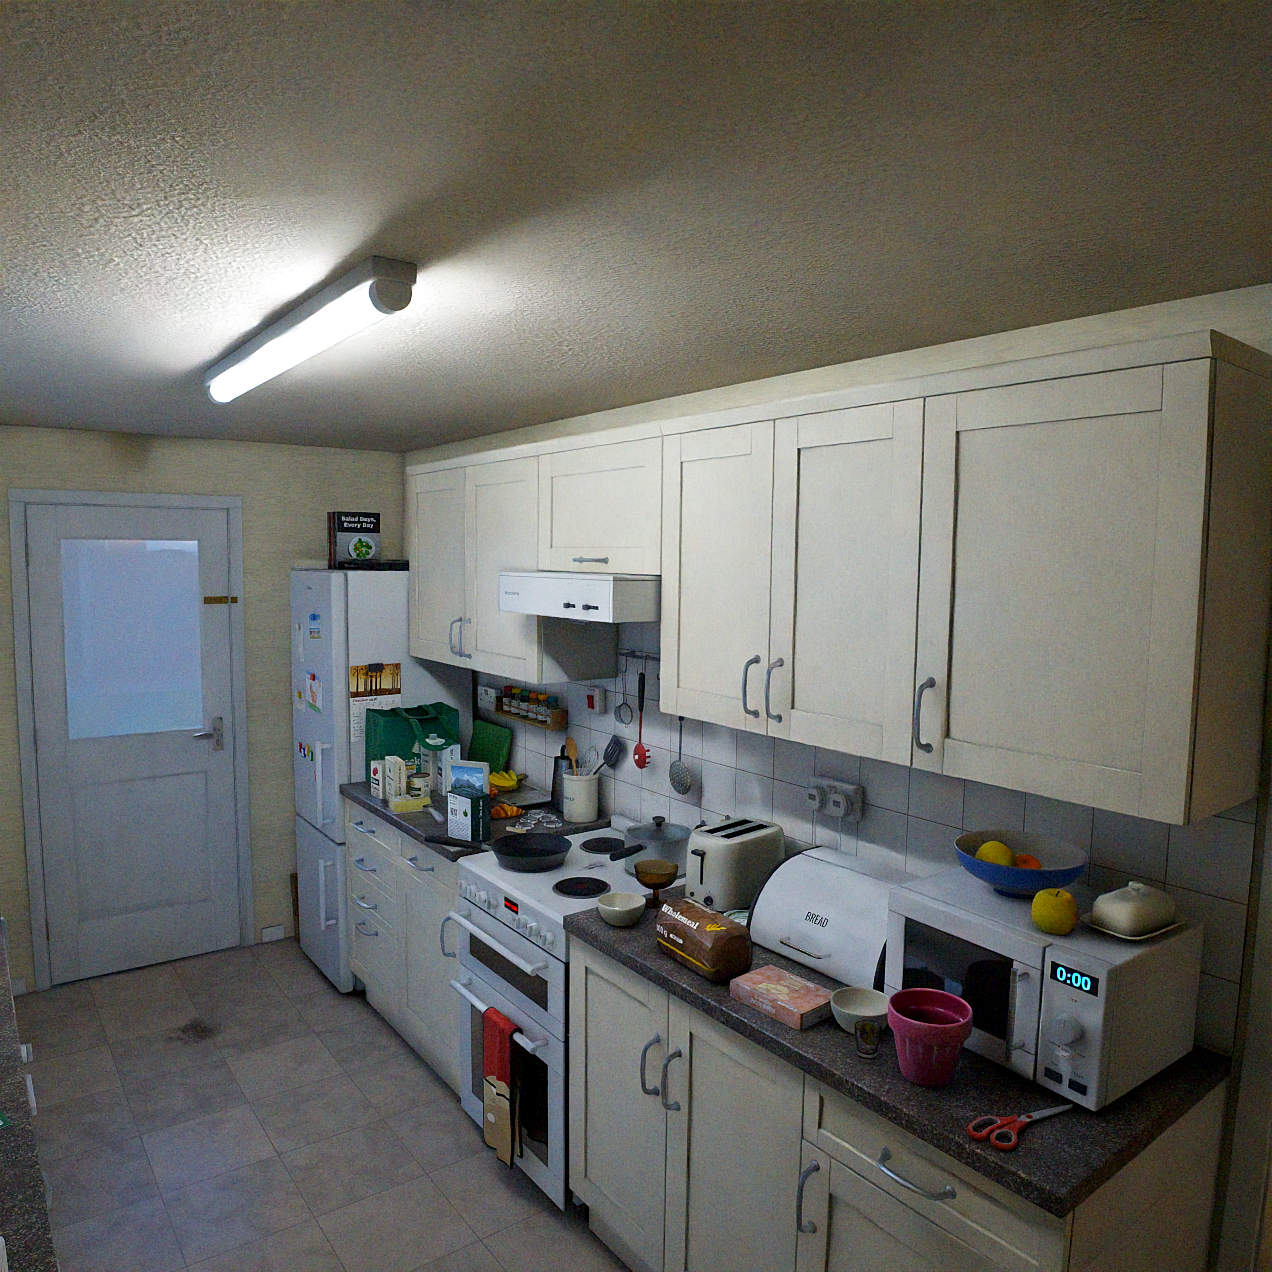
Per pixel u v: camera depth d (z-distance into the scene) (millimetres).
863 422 1874
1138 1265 1469
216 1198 2515
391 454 4460
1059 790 1572
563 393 2808
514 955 2436
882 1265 1572
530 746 3614
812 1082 1681
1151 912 1549
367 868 3371
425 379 2597
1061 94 941
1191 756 1408
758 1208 1822
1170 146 1049
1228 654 1463
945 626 1742
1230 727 1493
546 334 2056
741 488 2178
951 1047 1534
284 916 4311
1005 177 1159
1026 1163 1348
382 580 3659
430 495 3533
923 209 1278
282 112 1007
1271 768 1571
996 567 1660
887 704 1858
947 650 1741
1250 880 1612
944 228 1350
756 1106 1815
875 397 1841
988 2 785
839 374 2325
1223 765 1487
